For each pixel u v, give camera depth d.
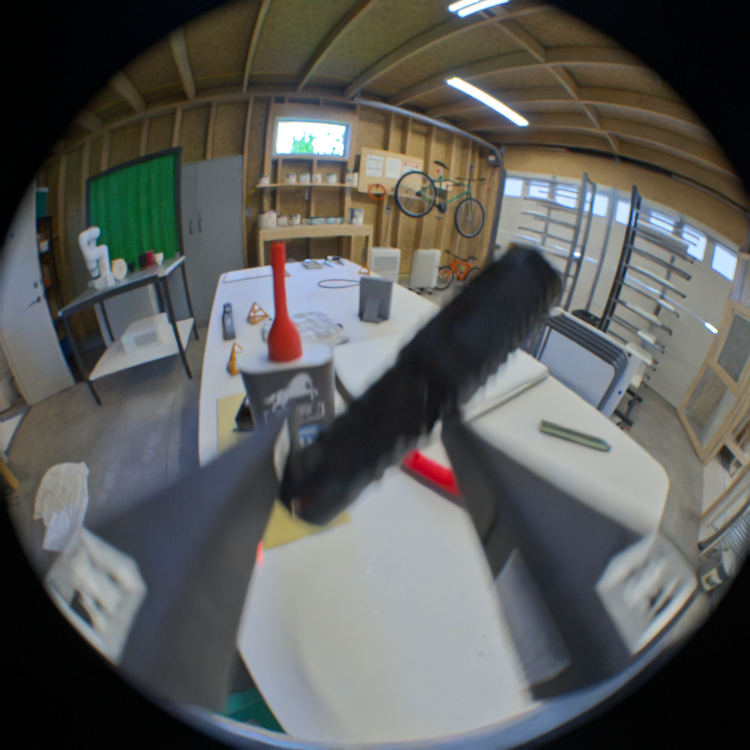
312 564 0.224
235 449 0.062
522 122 1.747
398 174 2.757
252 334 0.631
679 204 1.083
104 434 0.984
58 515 0.407
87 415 1.042
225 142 1.679
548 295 0.089
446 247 3.959
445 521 0.282
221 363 0.512
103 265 0.851
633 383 1.271
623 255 1.237
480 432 0.082
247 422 0.356
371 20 0.575
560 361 1.617
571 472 0.341
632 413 1.649
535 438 0.406
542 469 0.059
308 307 0.804
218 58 0.652
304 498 0.076
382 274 3.192
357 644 0.155
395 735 0.061
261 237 2.026
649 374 2.052
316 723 0.067
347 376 0.475
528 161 2.624
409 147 2.696
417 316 0.806
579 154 1.925
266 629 0.151
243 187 2.033
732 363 0.823
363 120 2.218
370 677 0.123
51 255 0.916
